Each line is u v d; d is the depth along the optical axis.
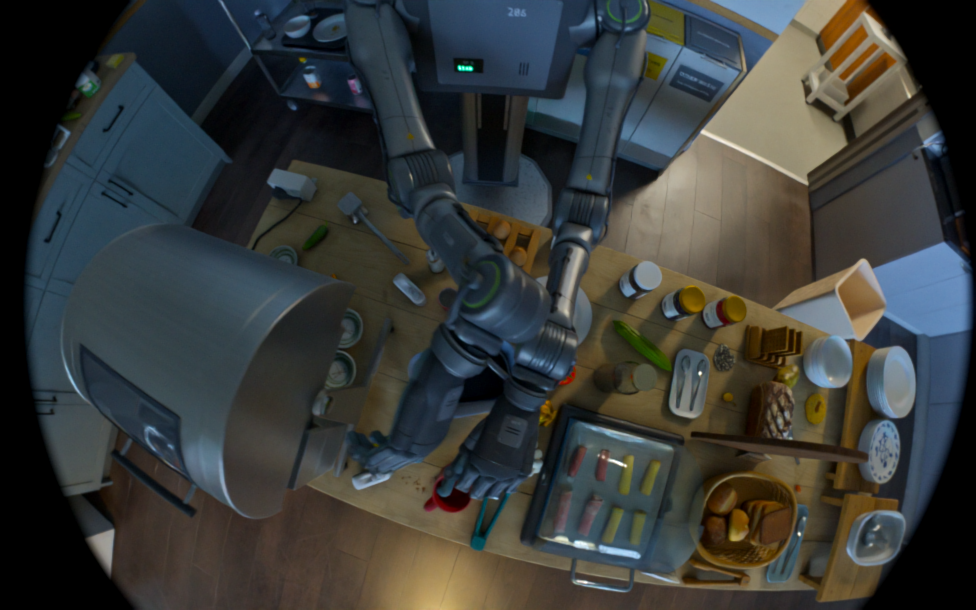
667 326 0.809
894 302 1.447
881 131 1.270
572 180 0.632
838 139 2.067
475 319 0.300
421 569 1.305
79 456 1.034
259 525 1.298
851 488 0.658
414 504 0.689
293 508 1.334
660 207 1.773
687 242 1.731
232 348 0.339
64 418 0.954
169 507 1.266
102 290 0.339
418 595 1.273
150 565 1.165
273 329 0.368
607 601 1.293
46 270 0.808
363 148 1.780
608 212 0.644
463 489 0.456
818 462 0.735
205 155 1.519
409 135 0.522
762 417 0.694
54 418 0.899
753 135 1.967
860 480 0.663
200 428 0.310
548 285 0.528
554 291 0.489
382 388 0.746
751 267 1.720
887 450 0.644
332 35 1.350
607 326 0.802
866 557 0.561
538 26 0.553
